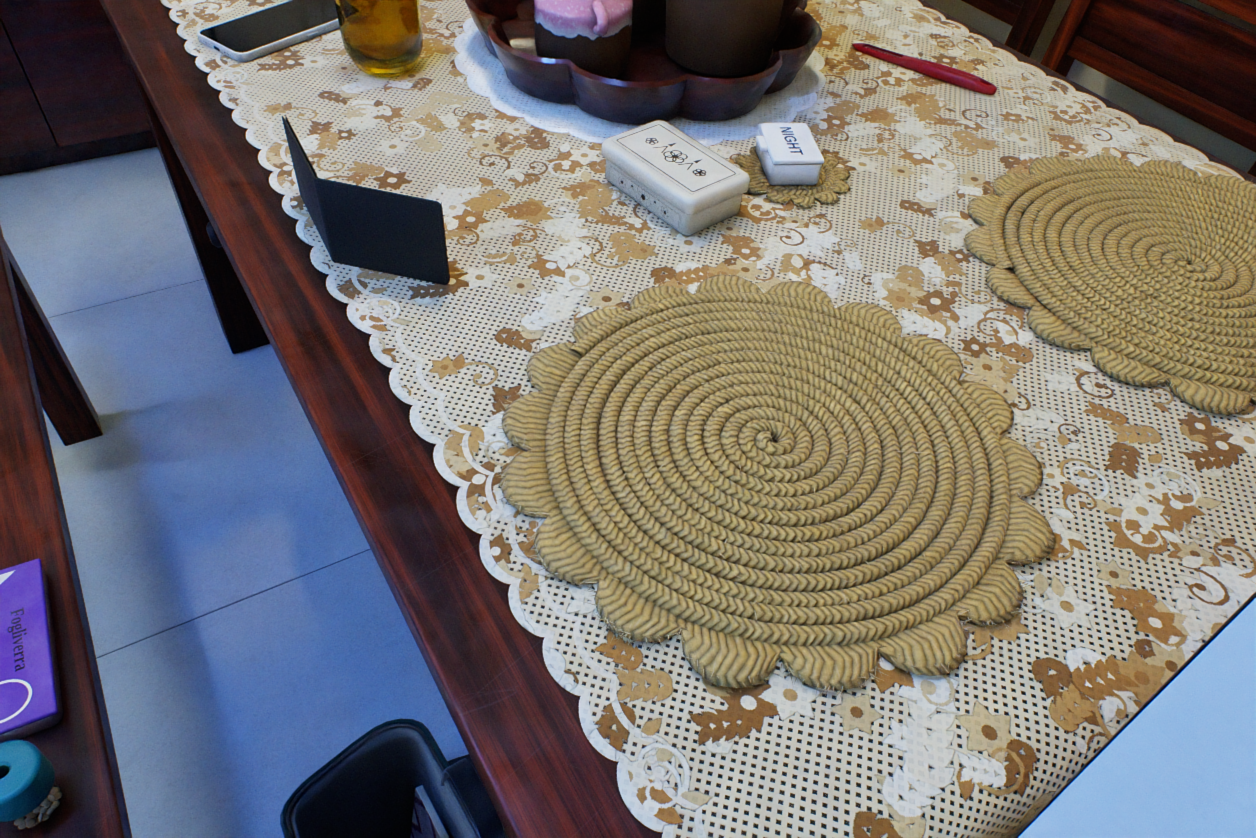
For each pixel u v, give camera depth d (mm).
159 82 893
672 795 443
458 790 797
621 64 929
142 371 1685
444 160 829
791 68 924
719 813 439
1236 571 556
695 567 528
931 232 794
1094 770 258
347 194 665
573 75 863
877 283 739
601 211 788
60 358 1444
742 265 745
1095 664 505
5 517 903
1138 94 1584
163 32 965
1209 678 215
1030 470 596
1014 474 594
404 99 902
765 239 773
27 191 2047
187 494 1497
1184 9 1338
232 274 1620
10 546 880
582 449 585
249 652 1310
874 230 791
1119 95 1612
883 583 526
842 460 592
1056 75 1021
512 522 551
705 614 504
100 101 2037
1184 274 756
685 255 750
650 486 569
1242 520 587
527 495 557
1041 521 567
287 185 785
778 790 448
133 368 1688
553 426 597
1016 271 753
